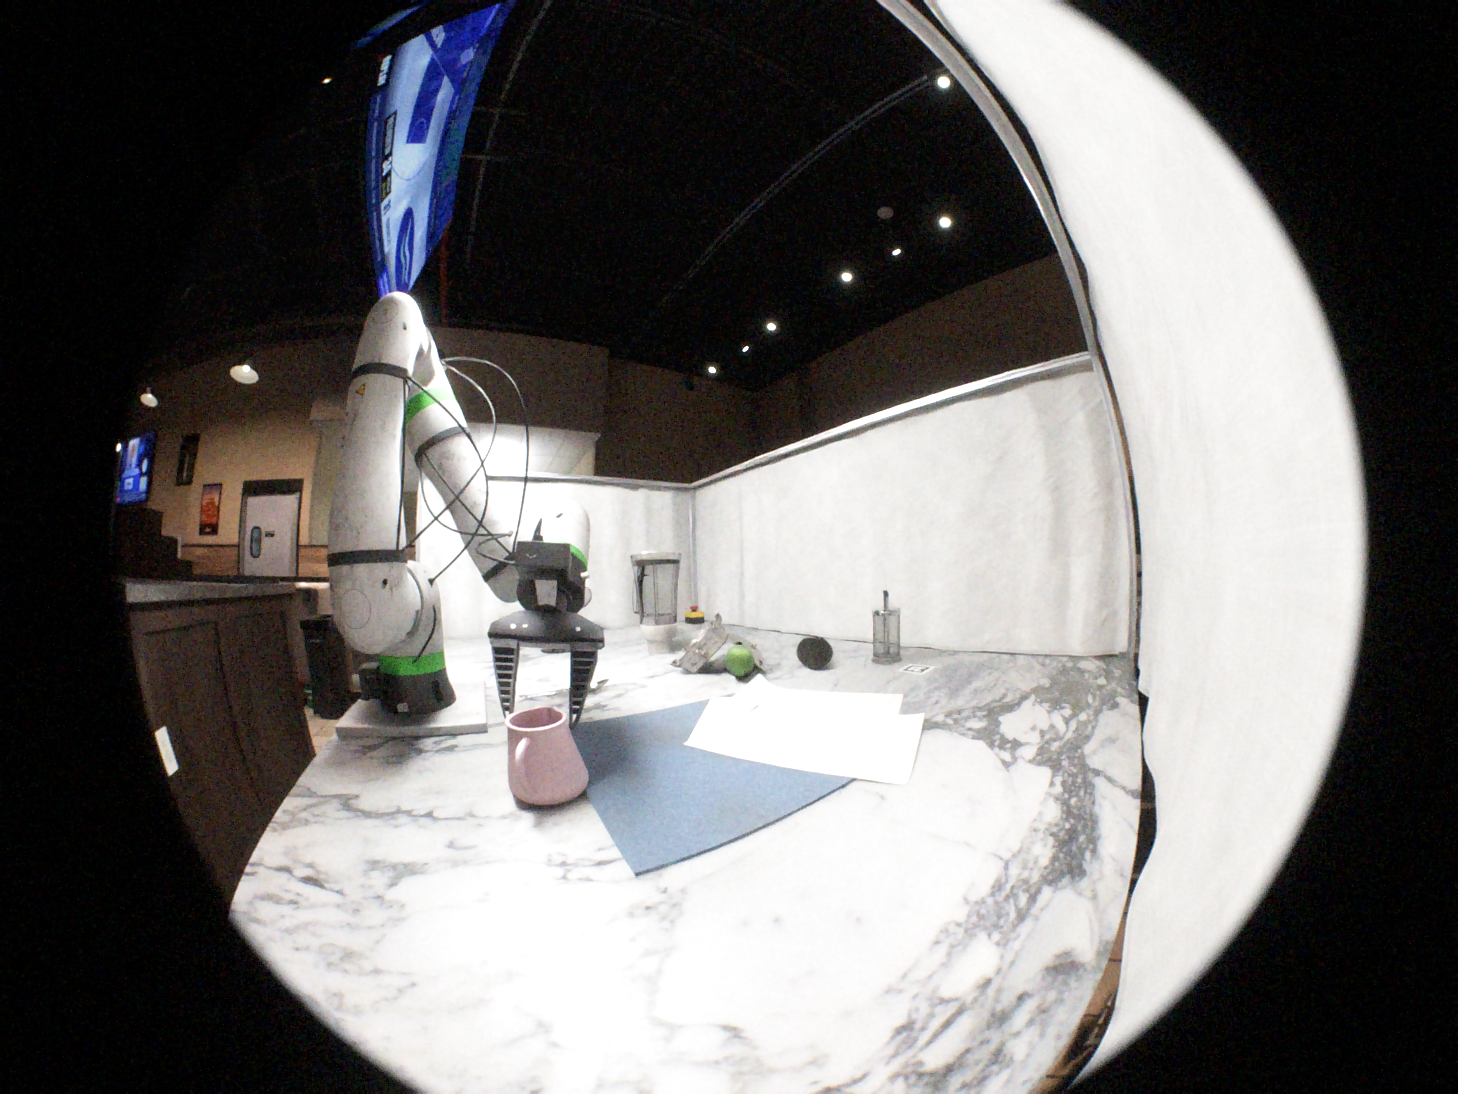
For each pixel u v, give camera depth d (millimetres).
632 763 429
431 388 511
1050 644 702
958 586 906
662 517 1892
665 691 756
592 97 1565
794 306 5189
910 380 4457
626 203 2974
